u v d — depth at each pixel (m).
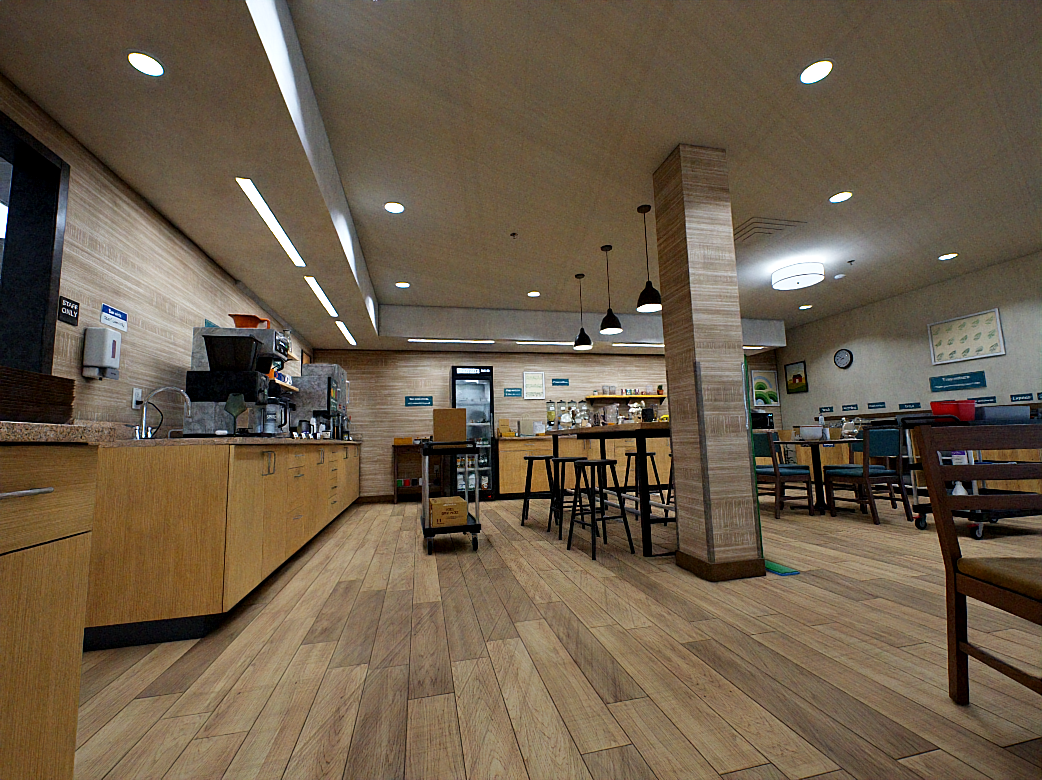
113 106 1.859
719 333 2.784
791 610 2.125
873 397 6.663
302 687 1.577
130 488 2.021
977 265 5.252
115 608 1.957
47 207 1.917
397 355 6.856
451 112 2.558
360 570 3.026
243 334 2.853
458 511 3.487
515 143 2.842
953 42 2.194
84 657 1.862
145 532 2.015
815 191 3.521
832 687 1.478
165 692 1.572
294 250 3.265
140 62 1.648
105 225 2.236
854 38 2.155
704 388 2.713
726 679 1.548
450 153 2.921
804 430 4.654
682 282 2.857
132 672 1.722
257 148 2.146
